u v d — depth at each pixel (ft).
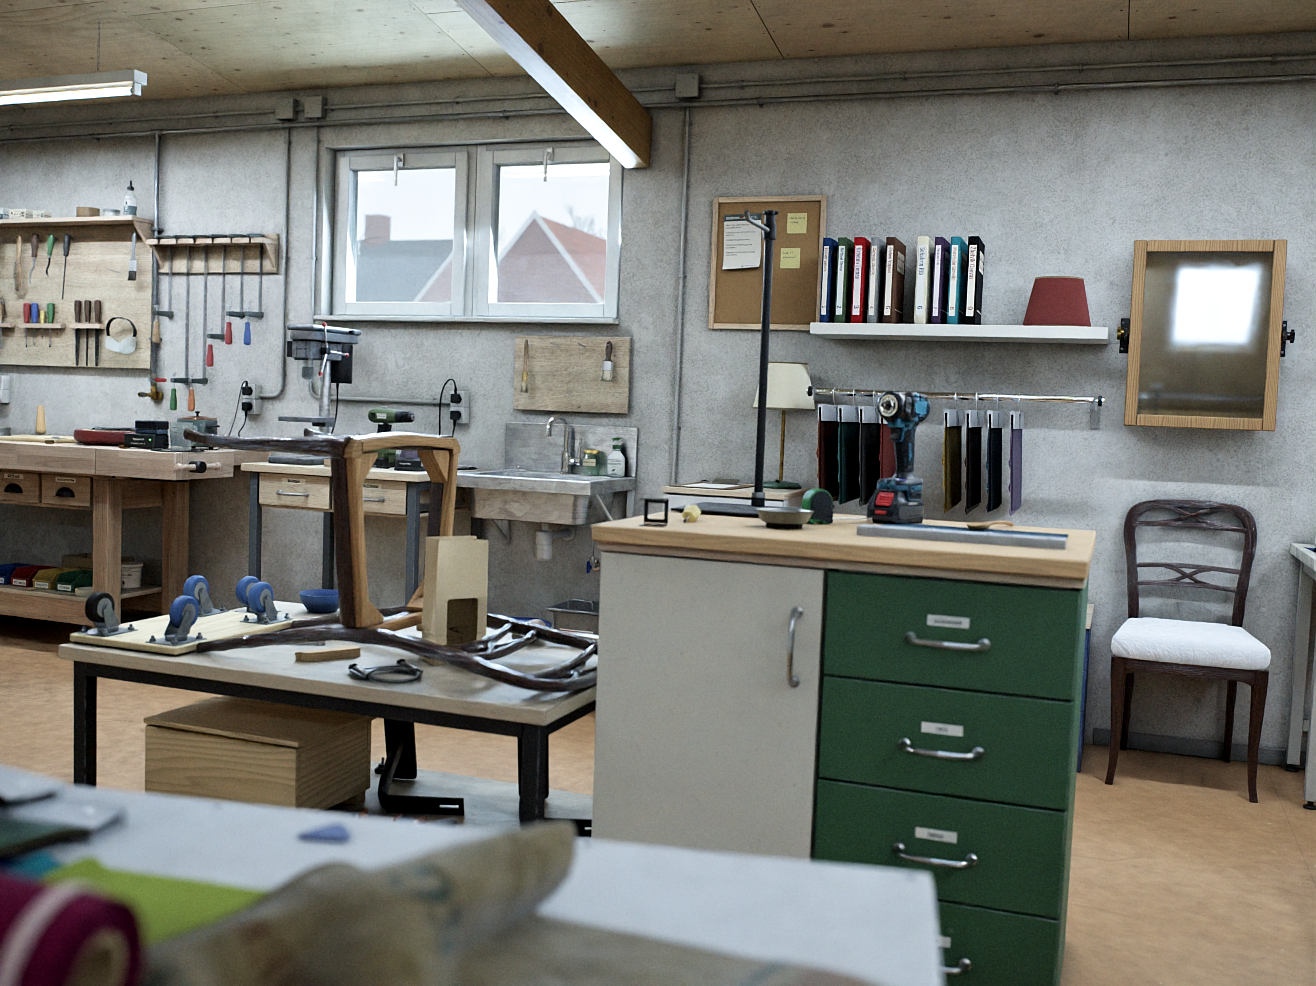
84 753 9.166
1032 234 14.514
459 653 8.231
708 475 16.017
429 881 2.713
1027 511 14.683
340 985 2.446
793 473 15.632
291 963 2.534
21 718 13.812
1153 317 13.676
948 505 13.599
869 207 15.149
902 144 14.977
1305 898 9.908
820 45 14.937
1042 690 7.047
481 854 2.904
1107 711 14.477
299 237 17.974
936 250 14.097
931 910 3.388
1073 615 6.971
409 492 15.409
